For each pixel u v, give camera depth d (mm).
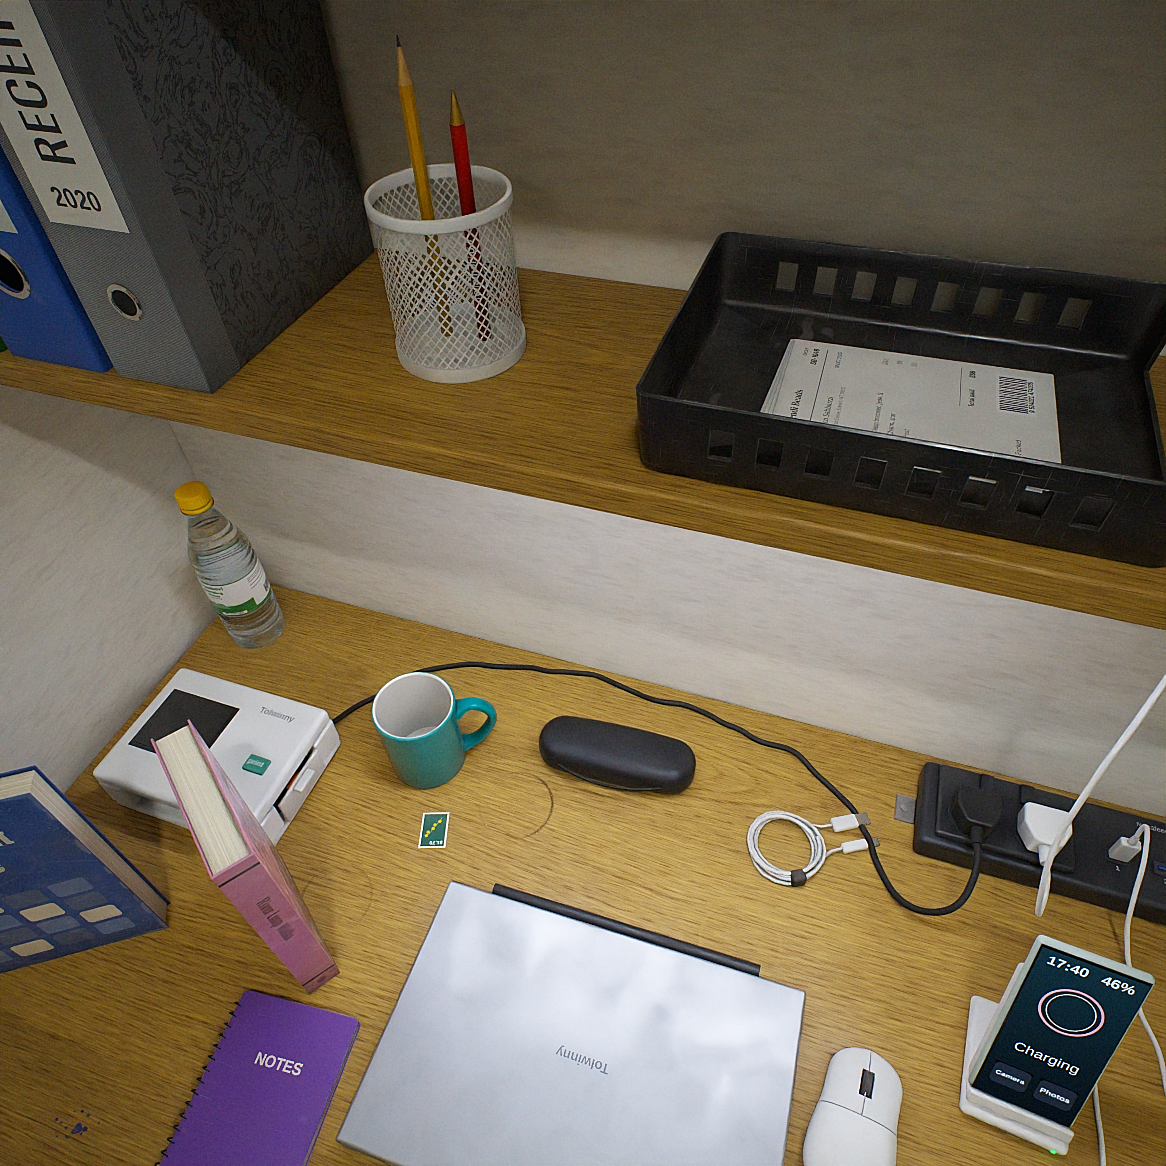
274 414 486
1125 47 410
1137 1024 666
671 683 909
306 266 556
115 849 675
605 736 821
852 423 450
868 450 381
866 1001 683
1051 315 488
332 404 490
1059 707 740
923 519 400
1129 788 783
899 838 780
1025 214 476
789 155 496
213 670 943
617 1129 609
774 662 826
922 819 762
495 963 692
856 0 433
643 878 761
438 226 431
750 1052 641
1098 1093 634
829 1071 632
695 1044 646
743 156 505
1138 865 724
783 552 720
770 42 459
